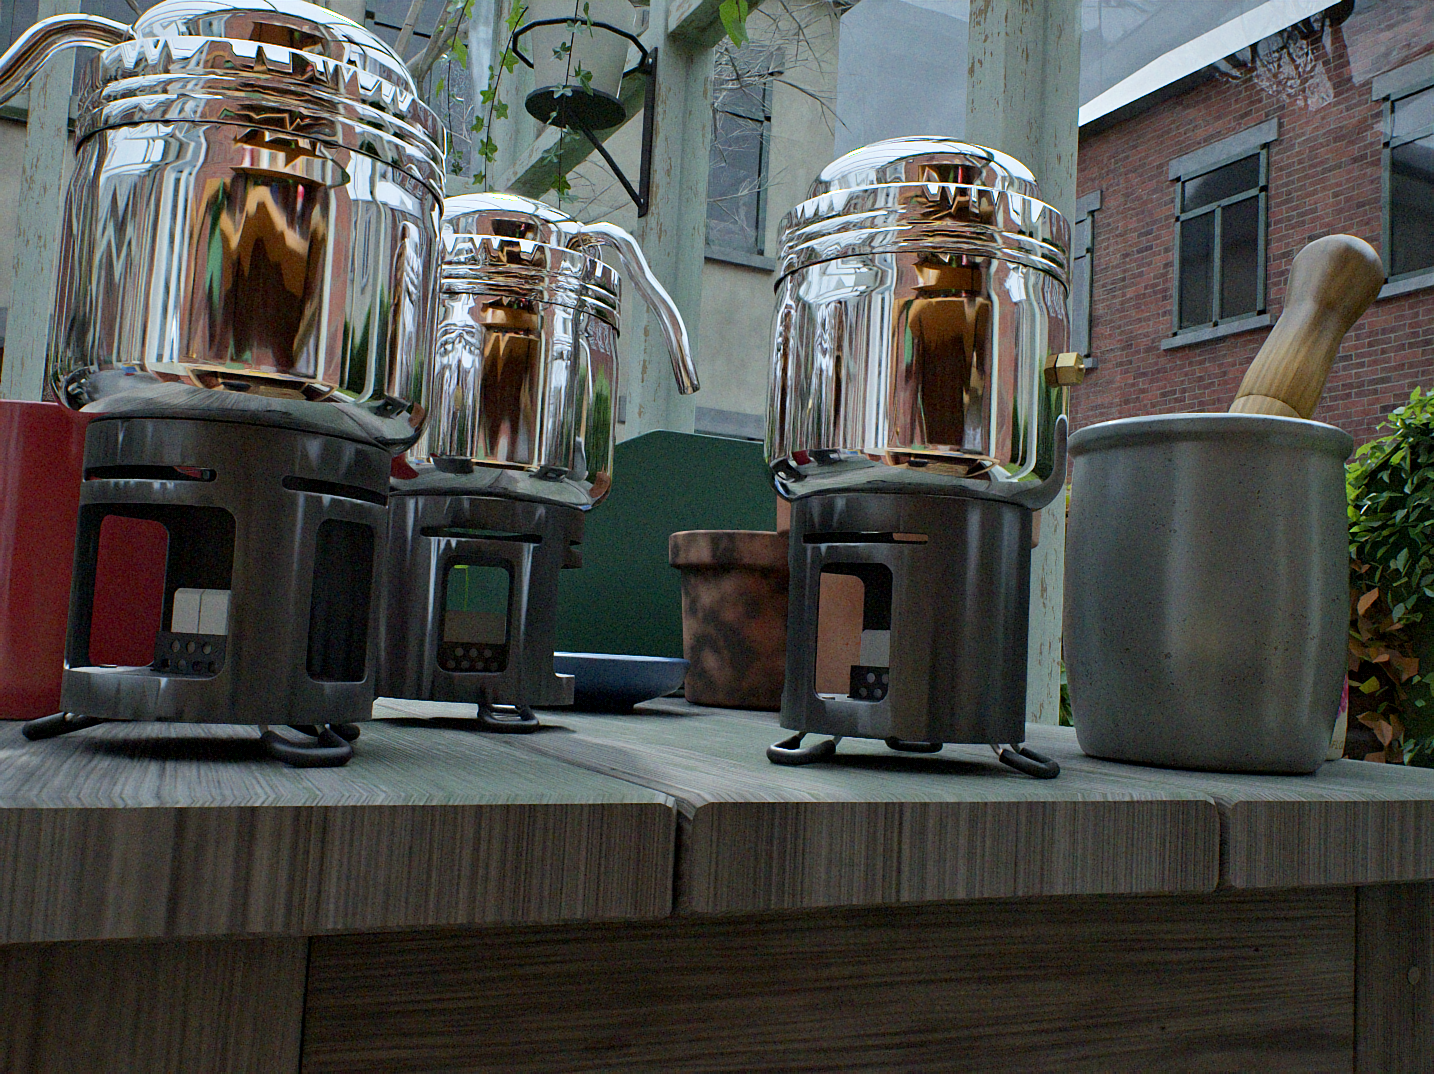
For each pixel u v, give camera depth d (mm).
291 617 317
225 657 309
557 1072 302
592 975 307
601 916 282
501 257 454
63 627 400
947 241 379
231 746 350
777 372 406
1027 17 943
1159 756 449
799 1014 331
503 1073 297
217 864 248
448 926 268
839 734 382
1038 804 336
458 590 774
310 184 313
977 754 470
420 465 449
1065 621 489
